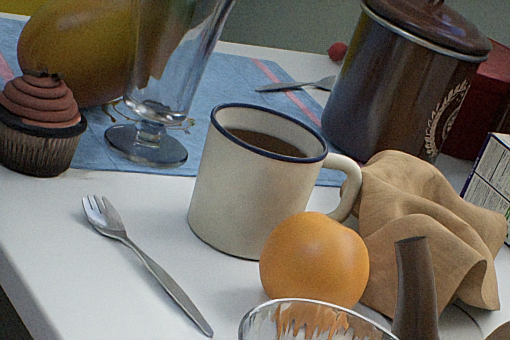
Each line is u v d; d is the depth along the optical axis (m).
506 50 1.058
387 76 0.812
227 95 0.890
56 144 0.624
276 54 1.062
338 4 1.448
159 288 0.573
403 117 0.826
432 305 0.477
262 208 0.614
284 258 0.563
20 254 0.552
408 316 0.476
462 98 0.849
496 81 0.930
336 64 1.111
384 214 0.649
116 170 0.682
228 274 0.615
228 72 0.947
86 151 0.689
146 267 0.588
